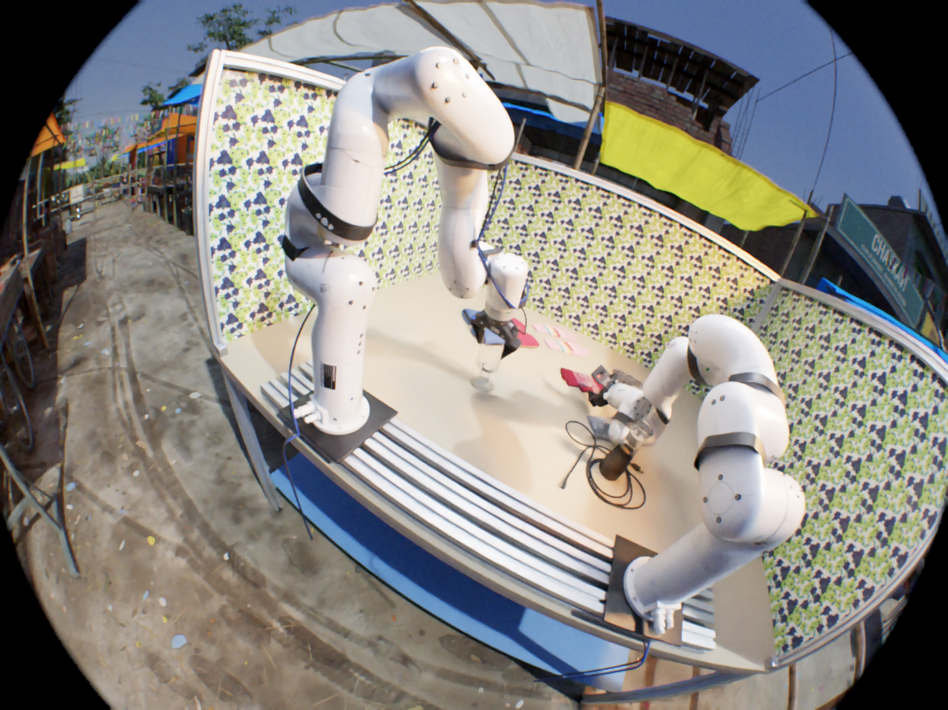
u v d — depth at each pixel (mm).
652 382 591
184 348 1651
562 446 722
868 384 332
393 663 760
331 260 369
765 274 892
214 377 1567
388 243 1129
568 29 953
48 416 618
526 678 796
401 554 953
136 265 2358
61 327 1083
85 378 996
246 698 444
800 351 670
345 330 411
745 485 217
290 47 1385
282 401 532
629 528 548
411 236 1242
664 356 560
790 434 611
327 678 636
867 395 330
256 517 1036
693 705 617
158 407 1200
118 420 984
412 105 257
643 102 2979
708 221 3341
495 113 295
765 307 938
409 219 1167
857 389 372
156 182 4105
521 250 1420
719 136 3283
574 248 1300
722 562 258
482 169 384
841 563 236
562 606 385
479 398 794
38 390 622
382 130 287
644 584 361
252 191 536
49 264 1158
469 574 454
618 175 5697
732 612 374
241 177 490
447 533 423
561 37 1044
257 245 629
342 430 508
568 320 1460
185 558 735
